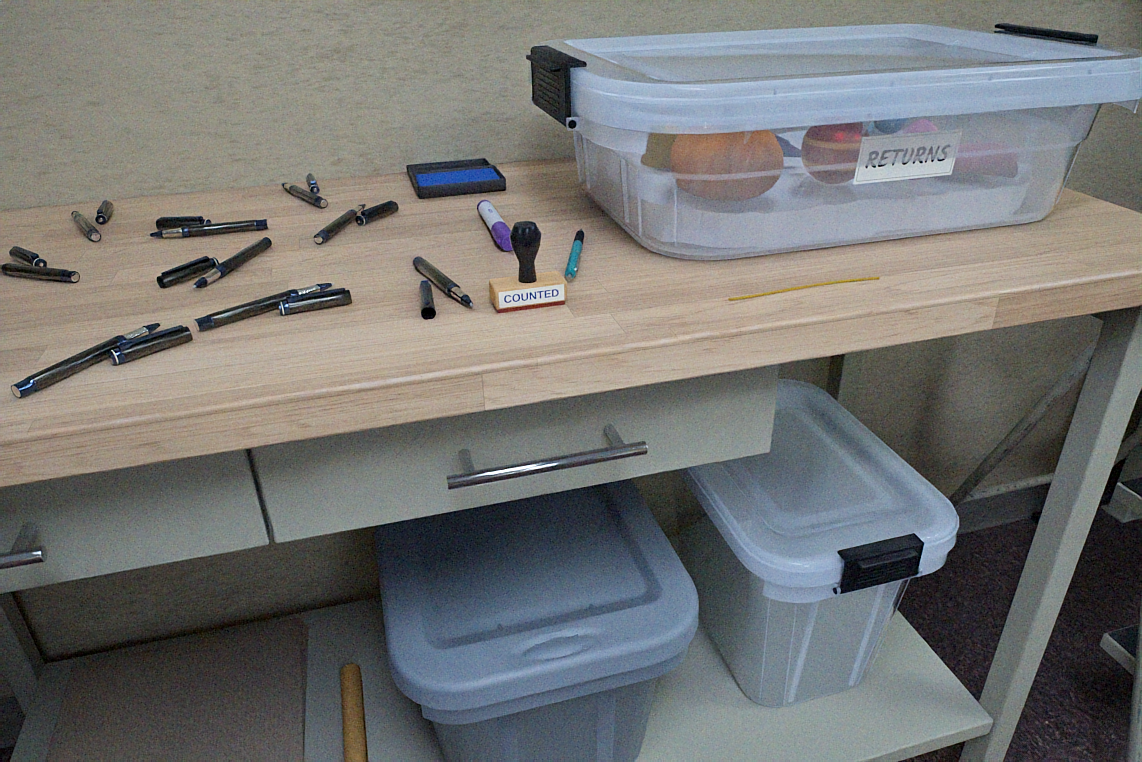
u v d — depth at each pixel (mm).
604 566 988
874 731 1118
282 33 990
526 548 1020
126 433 545
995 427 1674
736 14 1133
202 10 955
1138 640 1140
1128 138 1424
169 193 1037
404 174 1090
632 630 883
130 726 1129
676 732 1125
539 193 995
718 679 1204
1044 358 1621
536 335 641
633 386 642
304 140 1053
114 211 970
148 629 1332
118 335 630
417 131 1087
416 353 618
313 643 1281
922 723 1127
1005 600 1603
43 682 1219
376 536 1035
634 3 1088
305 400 570
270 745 1099
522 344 627
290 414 572
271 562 1338
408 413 597
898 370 1526
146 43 954
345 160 1079
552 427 693
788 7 1148
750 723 1135
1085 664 1457
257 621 1325
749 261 776
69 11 919
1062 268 746
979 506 1773
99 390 576
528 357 608
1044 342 1600
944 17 1221
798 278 735
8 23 907
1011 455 1730
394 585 952
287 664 1224
